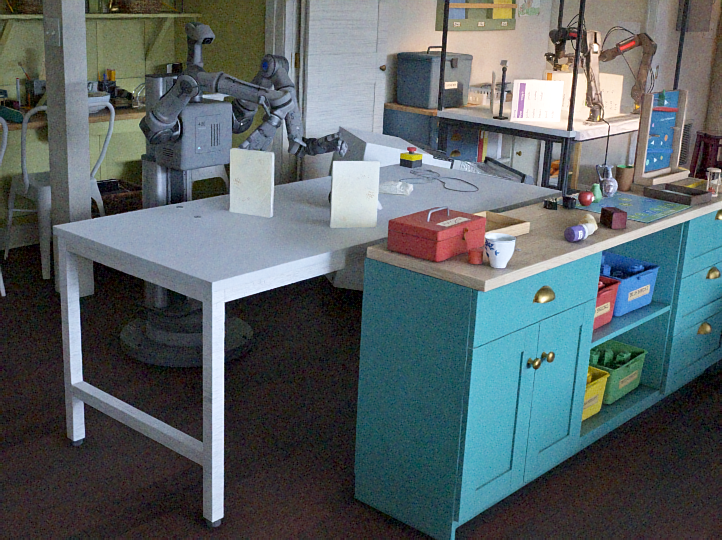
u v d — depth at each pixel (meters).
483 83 6.591
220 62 5.561
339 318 4.462
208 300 2.573
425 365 2.664
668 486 3.103
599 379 3.299
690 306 3.604
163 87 3.793
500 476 2.809
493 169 5.005
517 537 2.784
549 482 3.096
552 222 3.098
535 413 2.877
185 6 5.676
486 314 2.552
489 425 2.710
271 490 2.975
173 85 3.494
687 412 3.647
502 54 6.679
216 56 5.575
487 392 2.662
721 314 3.842
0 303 4.451
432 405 2.674
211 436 2.677
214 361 2.616
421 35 6.000
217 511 2.757
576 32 5.231
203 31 3.634
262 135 3.331
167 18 5.471
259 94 3.342
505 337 2.651
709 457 3.306
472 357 2.551
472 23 6.249
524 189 3.809
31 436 3.236
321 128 5.396
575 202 3.289
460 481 2.658
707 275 3.632
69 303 3.042
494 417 2.721
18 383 3.631
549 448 2.997
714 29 7.433
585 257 2.888
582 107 5.861
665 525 2.878
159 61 5.757
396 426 2.780
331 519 2.833
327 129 5.433
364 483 2.913
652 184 3.703
